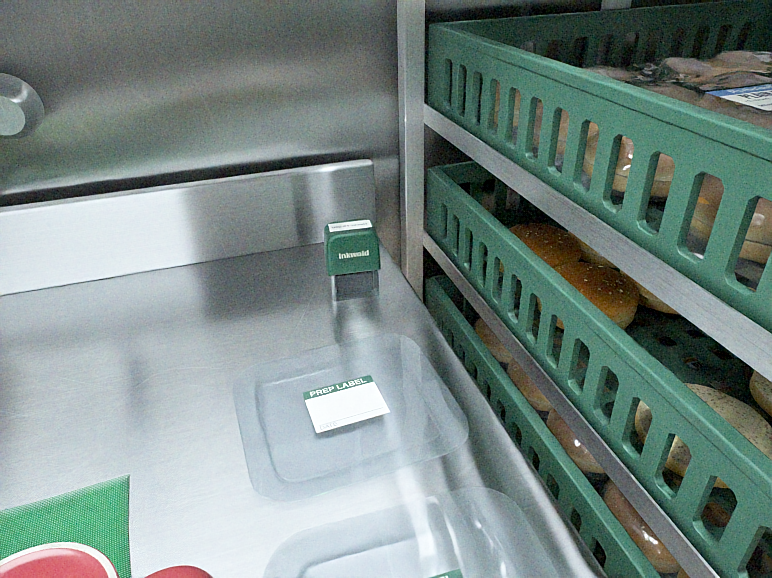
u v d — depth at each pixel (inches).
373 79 27.27
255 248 28.25
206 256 27.68
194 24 23.85
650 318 23.58
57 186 25.45
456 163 28.43
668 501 15.14
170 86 24.77
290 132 27.36
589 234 15.87
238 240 27.76
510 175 19.60
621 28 27.21
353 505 15.79
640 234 14.25
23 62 22.73
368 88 27.42
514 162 19.68
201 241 27.22
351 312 23.81
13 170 24.59
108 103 24.38
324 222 28.67
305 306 24.29
